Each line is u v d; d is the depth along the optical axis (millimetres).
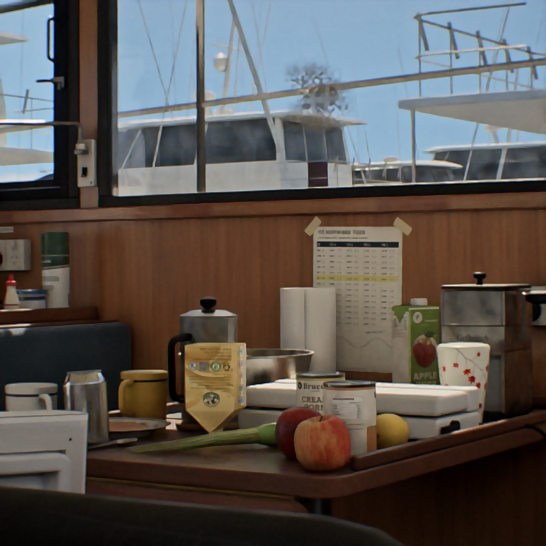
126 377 2494
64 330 3120
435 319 2797
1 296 3548
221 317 2431
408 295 2949
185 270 3247
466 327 2545
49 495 475
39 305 3236
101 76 3364
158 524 446
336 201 3020
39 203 3472
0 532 474
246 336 3161
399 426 2098
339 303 3035
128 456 2103
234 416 2388
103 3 3359
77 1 3402
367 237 2997
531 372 2604
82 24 3399
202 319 2427
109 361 3241
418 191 2928
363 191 2996
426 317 2787
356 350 3014
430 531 2928
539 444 2799
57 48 3452
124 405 2458
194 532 439
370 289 2995
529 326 2596
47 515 467
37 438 1916
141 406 2485
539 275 2795
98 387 2196
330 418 1946
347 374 3028
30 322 3184
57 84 3453
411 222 2943
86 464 2096
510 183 2820
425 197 2909
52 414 1953
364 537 417
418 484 2942
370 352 2997
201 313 2436
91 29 3384
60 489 1920
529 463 2811
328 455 1916
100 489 2042
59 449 1944
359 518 3017
